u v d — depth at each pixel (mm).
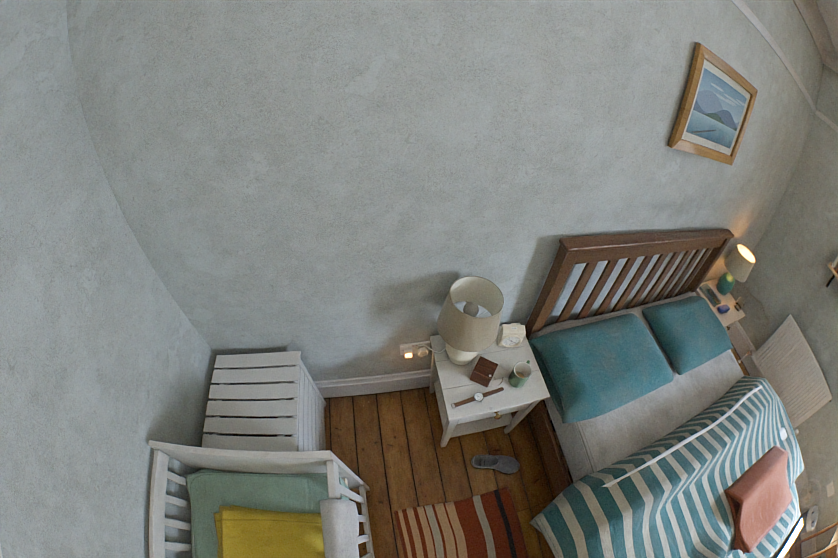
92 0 221
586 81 701
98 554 218
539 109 760
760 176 1041
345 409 1688
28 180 273
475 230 1042
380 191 879
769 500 454
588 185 973
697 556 473
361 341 1391
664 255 1249
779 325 1341
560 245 1110
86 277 528
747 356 1685
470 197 944
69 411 367
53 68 244
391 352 1498
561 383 1195
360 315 1258
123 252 711
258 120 658
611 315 1489
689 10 479
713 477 716
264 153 725
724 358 1233
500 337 1321
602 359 1212
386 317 1294
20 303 263
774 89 614
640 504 658
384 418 1661
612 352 1233
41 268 346
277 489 823
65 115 360
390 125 744
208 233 851
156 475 602
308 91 639
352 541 604
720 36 516
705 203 1132
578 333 1326
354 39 572
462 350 1091
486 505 1300
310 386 1440
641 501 665
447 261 1124
